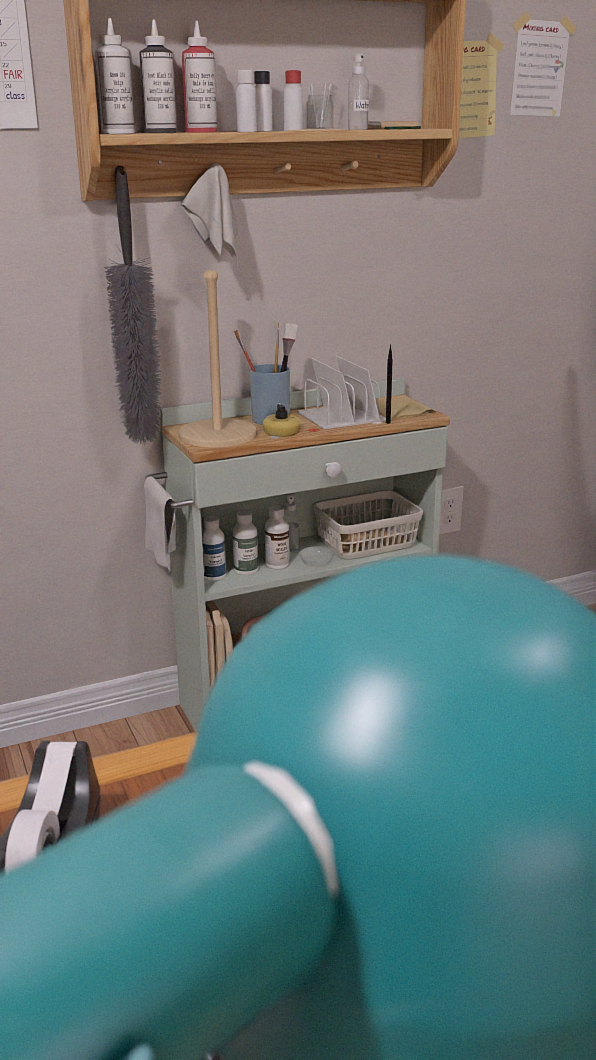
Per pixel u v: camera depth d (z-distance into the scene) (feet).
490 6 6.239
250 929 0.489
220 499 5.935
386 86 6.150
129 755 2.599
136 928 0.460
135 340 5.774
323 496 6.985
